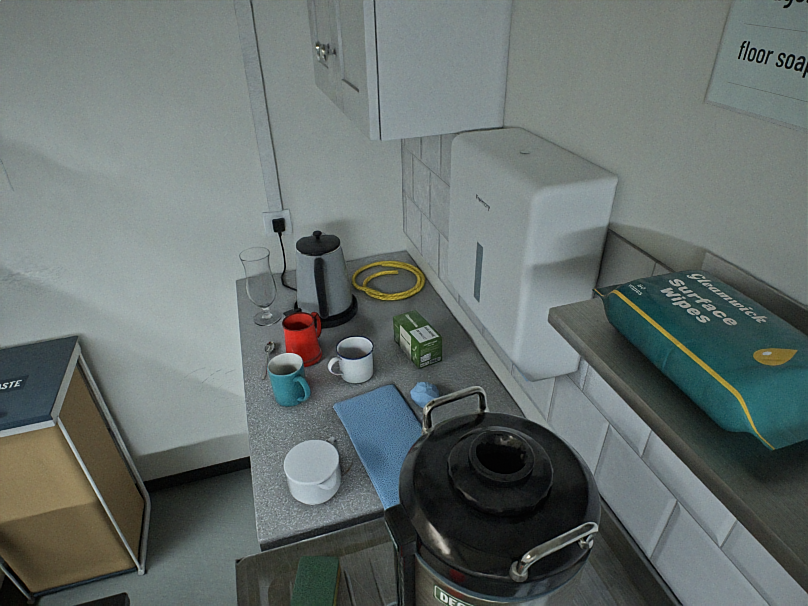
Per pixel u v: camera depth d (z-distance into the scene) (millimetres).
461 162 840
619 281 711
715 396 366
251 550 1799
